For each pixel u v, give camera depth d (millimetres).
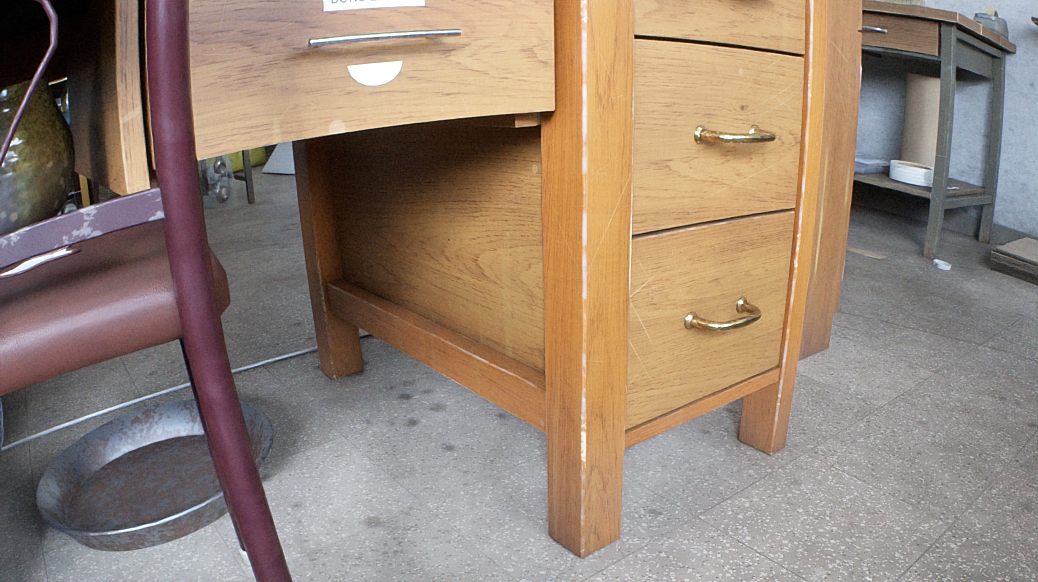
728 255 813
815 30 740
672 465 1033
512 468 1031
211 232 2620
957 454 1053
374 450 1082
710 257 794
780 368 980
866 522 905
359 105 493
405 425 1148
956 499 945
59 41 749
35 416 1237
